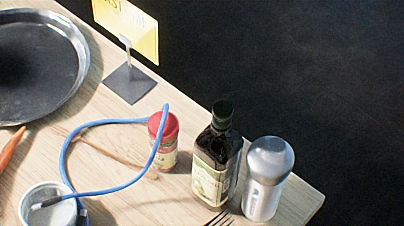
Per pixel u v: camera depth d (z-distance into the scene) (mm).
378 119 2100
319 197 1048
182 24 2359
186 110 1154
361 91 2169
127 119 1130
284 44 2296
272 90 2175
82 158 1097
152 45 1039
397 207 1912
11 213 1037
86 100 1169
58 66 1215
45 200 1041
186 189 1059
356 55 2262
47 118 1147
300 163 2005
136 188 1062
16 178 1075
